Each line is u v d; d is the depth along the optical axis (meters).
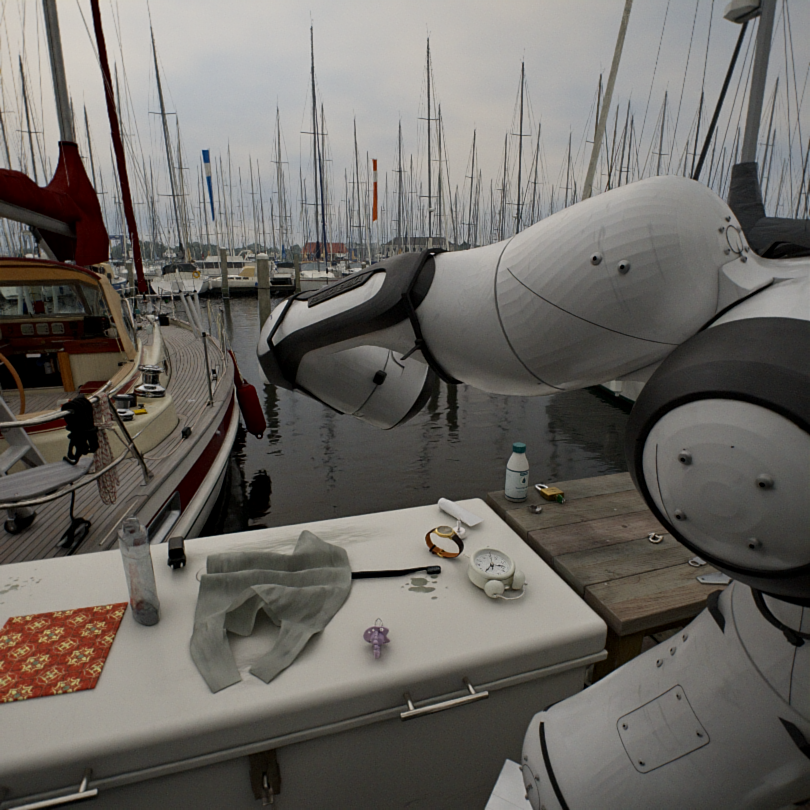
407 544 1.131
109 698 0.720
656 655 0.353
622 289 0.244
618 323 0.253
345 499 4.985
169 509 3.142
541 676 0.861
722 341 0.182
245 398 5.759
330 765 0.791
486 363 0.329
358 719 0.764
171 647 0.820
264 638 0.844
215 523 4.509
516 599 0.947
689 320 0.241
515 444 1.314
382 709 0.775
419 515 1.260
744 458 0.166
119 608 0.905
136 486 2.798
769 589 0.192
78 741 0.652
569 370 0.294
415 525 1.213
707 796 0.299
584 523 1.223
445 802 0.897
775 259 0.264
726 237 0.236
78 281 4.995
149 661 0.790
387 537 1.159
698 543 0.197
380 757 0.818
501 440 6.639
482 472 5.635
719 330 0.191
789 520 0.162
